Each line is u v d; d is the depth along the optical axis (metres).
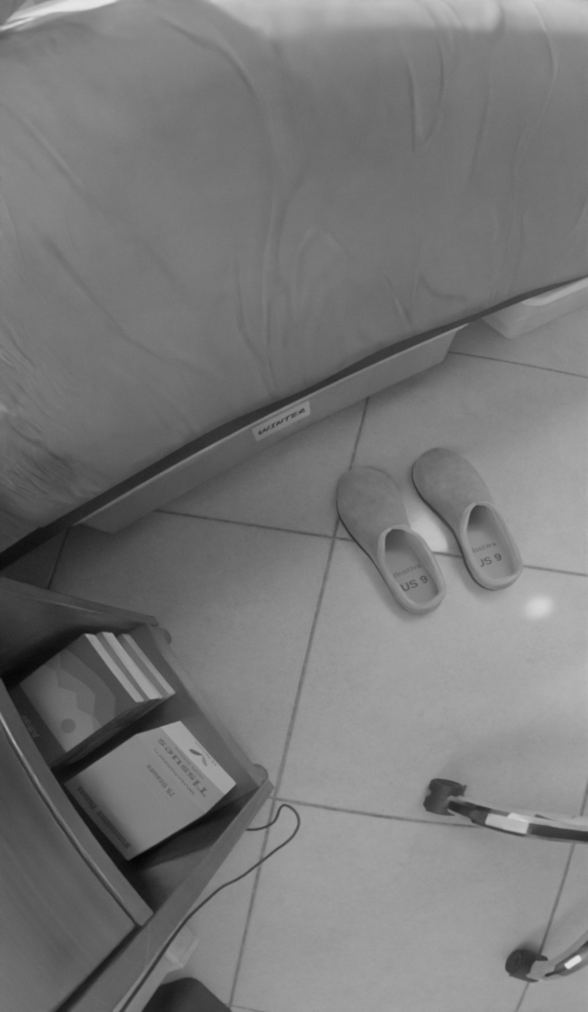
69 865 0.183
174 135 0.169
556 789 0.593
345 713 0.640
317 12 0.143
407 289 0.358
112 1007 0.121
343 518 0.713
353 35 0.157
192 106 0.160
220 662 0.666
